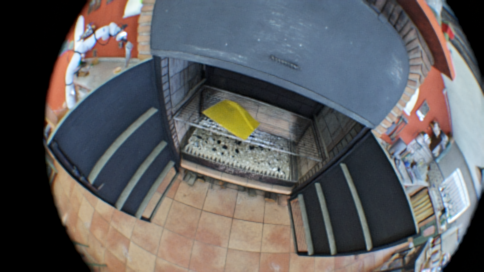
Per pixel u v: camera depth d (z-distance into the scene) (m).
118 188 0.324
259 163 1.015
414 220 0.199
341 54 0.331
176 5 0.227
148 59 0.319
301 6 0.249
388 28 0.219
